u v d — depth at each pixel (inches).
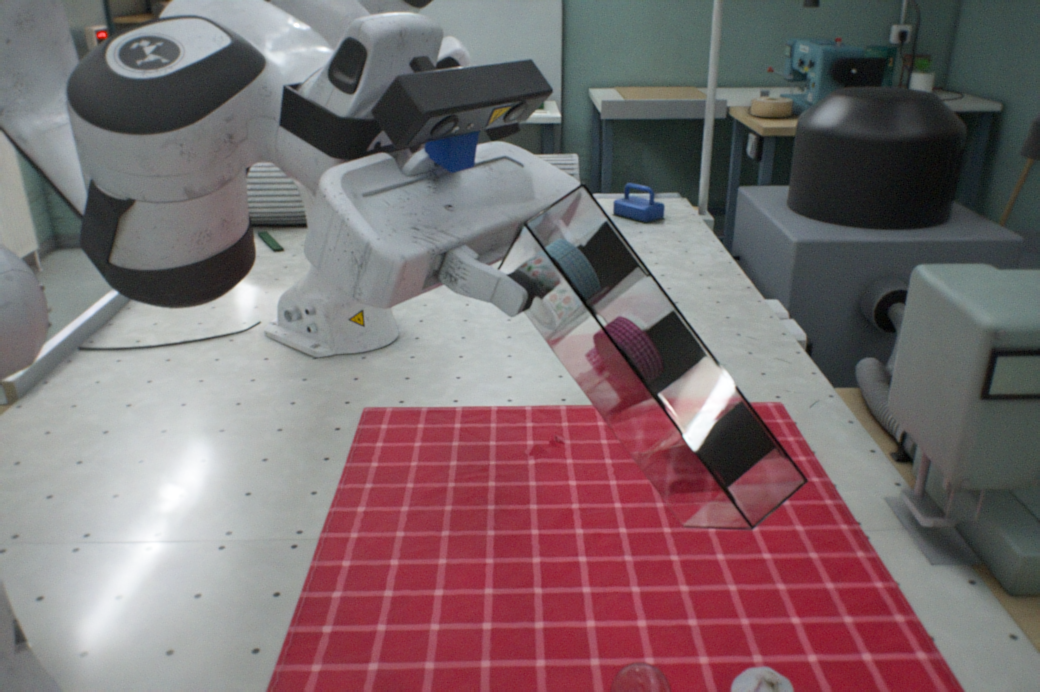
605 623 31.12
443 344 54.39
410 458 41.65
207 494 38.93
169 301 22.13
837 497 38.47
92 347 53.63
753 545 35.29
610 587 32.93
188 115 18.92
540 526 36.54
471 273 18.51
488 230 19.43
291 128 20.46
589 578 33.42
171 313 59.45
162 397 47.78
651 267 68.24
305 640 30.38
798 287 68.49
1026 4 144.22
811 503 38.04
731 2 164.20
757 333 55.86
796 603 32.07
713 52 80.87
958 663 29.34
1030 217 143.80
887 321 67.23
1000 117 152.24
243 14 21.60
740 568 33.94
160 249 20.97
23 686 25.94
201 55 19.33
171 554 34.95
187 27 19.94
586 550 35.03
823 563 34.21
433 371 50.75
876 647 29.98
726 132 173.91
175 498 38.65
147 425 44.85
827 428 44.32
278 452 42.30
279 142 20.87
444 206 19.32
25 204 158.75
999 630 30.79
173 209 20.18
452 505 37.99
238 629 30.96
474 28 163.00
